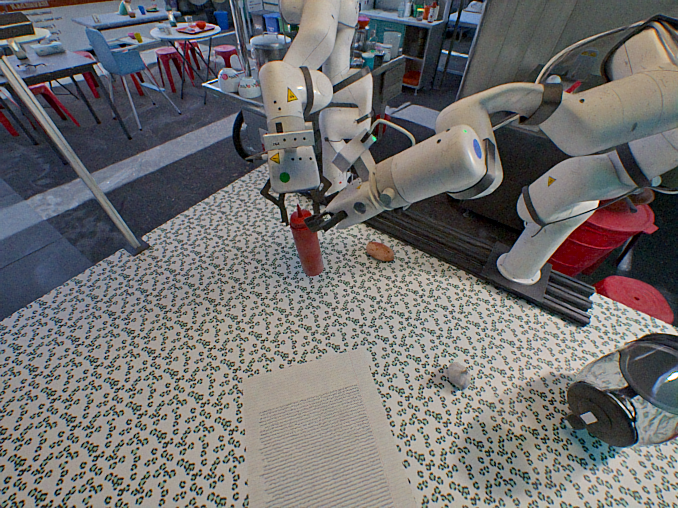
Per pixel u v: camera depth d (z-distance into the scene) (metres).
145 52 5.370
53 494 0.563
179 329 0.798
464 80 3.279
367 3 4.167
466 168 0.349
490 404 0.690
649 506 0.573
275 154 0.576
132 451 0.612
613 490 0.588
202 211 1.127
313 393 0.696
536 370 0.747
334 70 0.869
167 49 3.996
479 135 0.401
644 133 0.380
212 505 0.558
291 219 0.604
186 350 0.759
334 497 0.570
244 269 0.942
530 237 0.796
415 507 0.563
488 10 2.776
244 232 1.055
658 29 0.366
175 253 0.980
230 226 1.075
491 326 0.828
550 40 2.672
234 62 5.111
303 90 0.579
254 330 0.801
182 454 0.610
